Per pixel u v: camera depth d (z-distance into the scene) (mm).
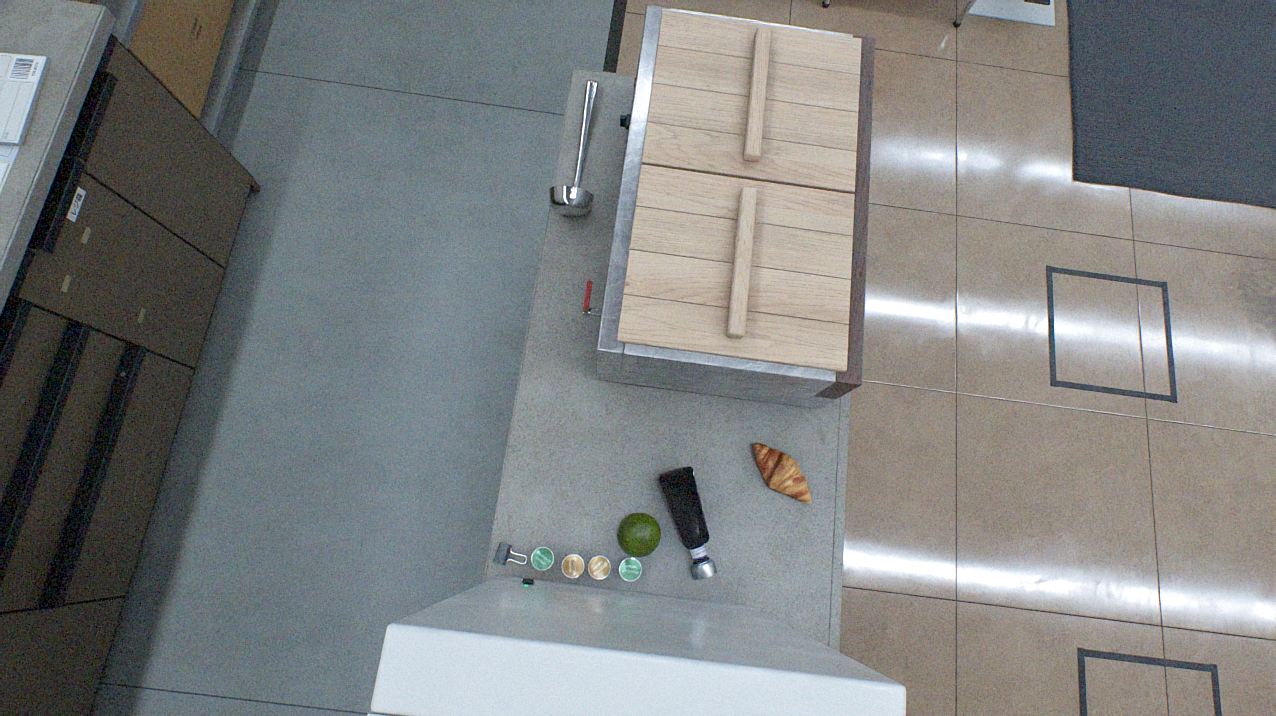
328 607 1844
